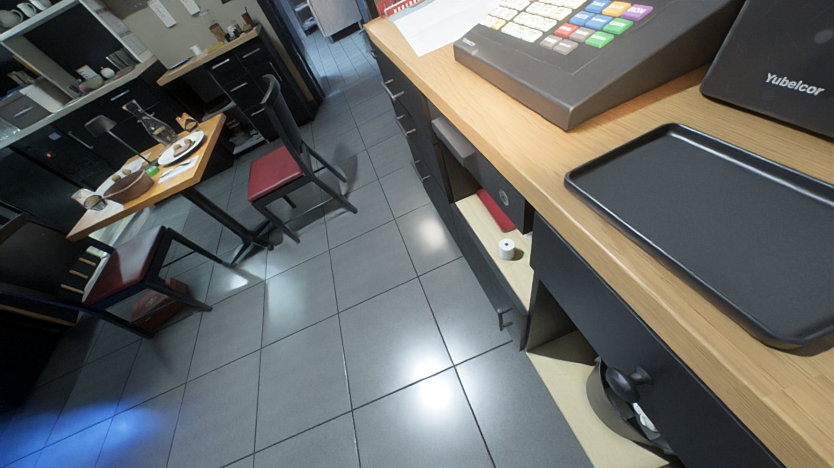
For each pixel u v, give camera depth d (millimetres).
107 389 1606
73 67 2425
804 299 180
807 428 151
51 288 1355
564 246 310
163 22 2396
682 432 254
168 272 2134
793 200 216
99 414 1514
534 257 413
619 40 326
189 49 2571
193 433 1270
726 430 201
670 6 311
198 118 2646
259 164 1700
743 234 213
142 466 1254
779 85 246
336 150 2436
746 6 244
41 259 1395
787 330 174
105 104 2269
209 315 1703
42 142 2332
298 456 1072
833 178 220
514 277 726
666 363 232
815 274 185
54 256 1442
